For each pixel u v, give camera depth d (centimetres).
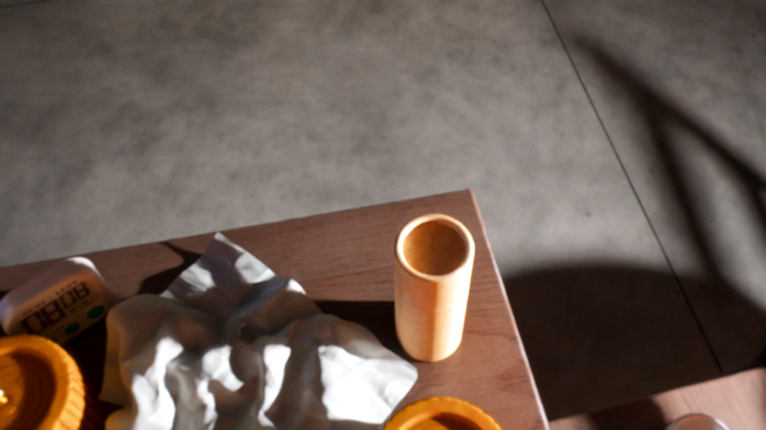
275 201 154.0
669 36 179.5
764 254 142.5
